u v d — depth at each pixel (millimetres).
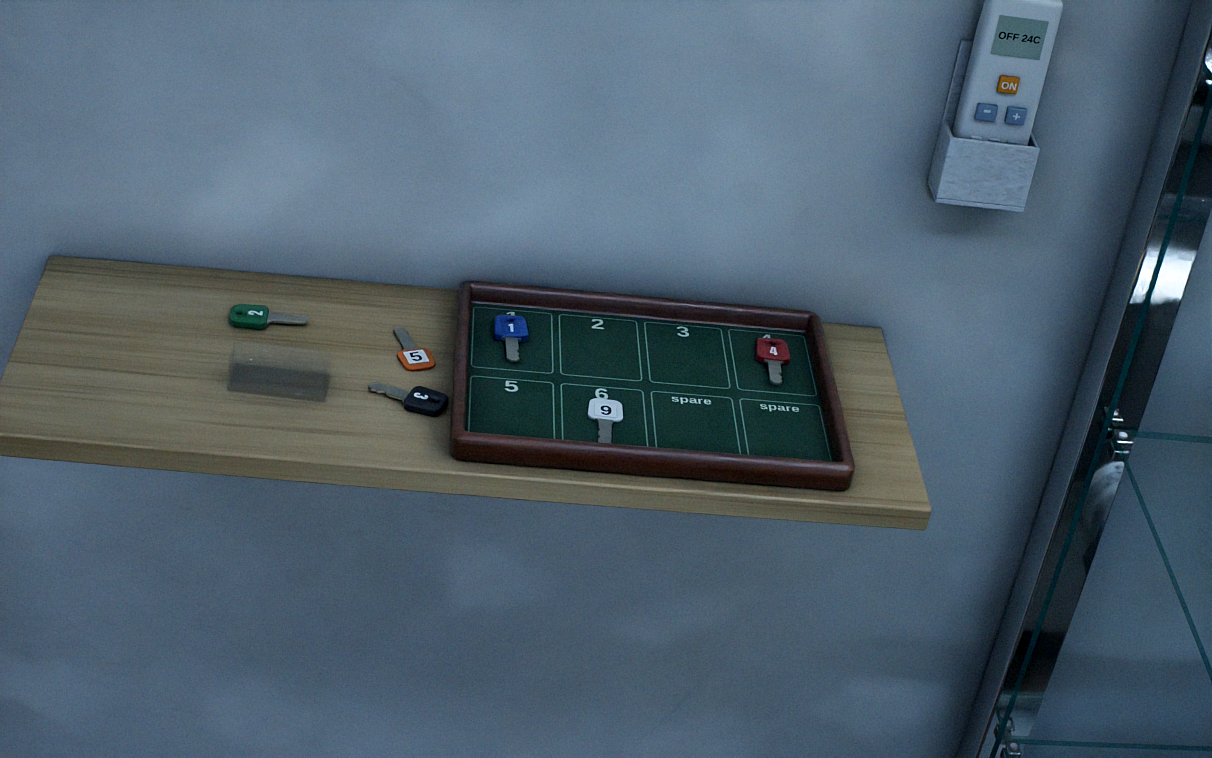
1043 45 1226
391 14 1223
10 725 1573
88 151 1269
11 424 1147
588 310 1326
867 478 1218
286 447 1166
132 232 1307
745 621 1534
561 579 1500
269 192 1294
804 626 1539
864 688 1582
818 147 1291
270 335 1264
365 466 1163
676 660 1555
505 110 1266
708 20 1235
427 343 1280
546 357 1274
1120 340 1336
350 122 1266
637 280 1346
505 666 1551
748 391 1272
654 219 1319
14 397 1170
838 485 1198
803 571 1506
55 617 1505
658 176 1299
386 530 1466
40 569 1476
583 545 1482
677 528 1476
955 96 1269
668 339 1312
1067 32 1247
